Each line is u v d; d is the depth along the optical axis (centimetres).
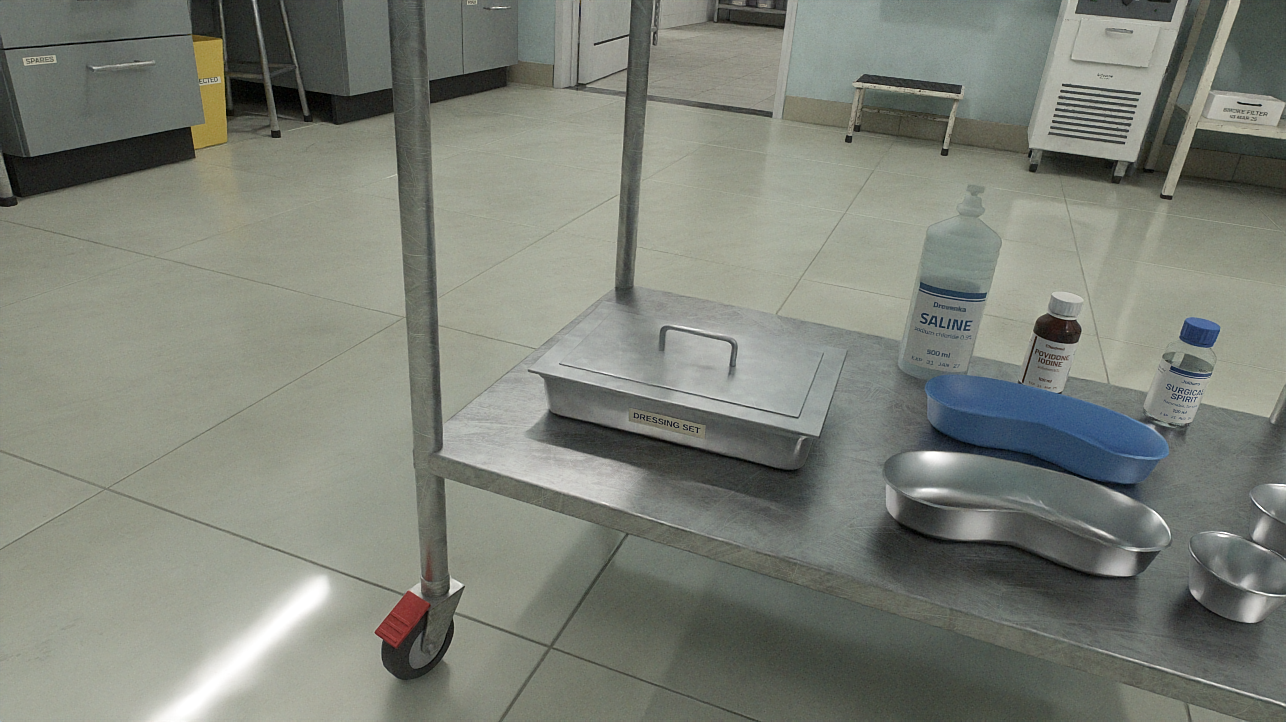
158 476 105.9
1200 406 89.8
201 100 231.3
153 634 83.0
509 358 141.9
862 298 178.5
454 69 338.0
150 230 184.9
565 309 162.1
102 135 207.1
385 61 298.3
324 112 308.5
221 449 112.2
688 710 79.3
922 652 88.1
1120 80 279.2
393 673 77.3
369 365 136.2
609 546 99.9
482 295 165.4
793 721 79.0
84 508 99.3
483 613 88.7
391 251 183.8
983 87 330.5
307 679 79.4
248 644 82.7
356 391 128.4
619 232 105.6
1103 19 274.4
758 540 64.1
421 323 66.3
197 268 167.4
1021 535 64.3
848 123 352.9
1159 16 268.6
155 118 219.5
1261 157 305.9
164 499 101.9
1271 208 278.4
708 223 218.9
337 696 77.9
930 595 59.9
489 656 83.5
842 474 73.1
